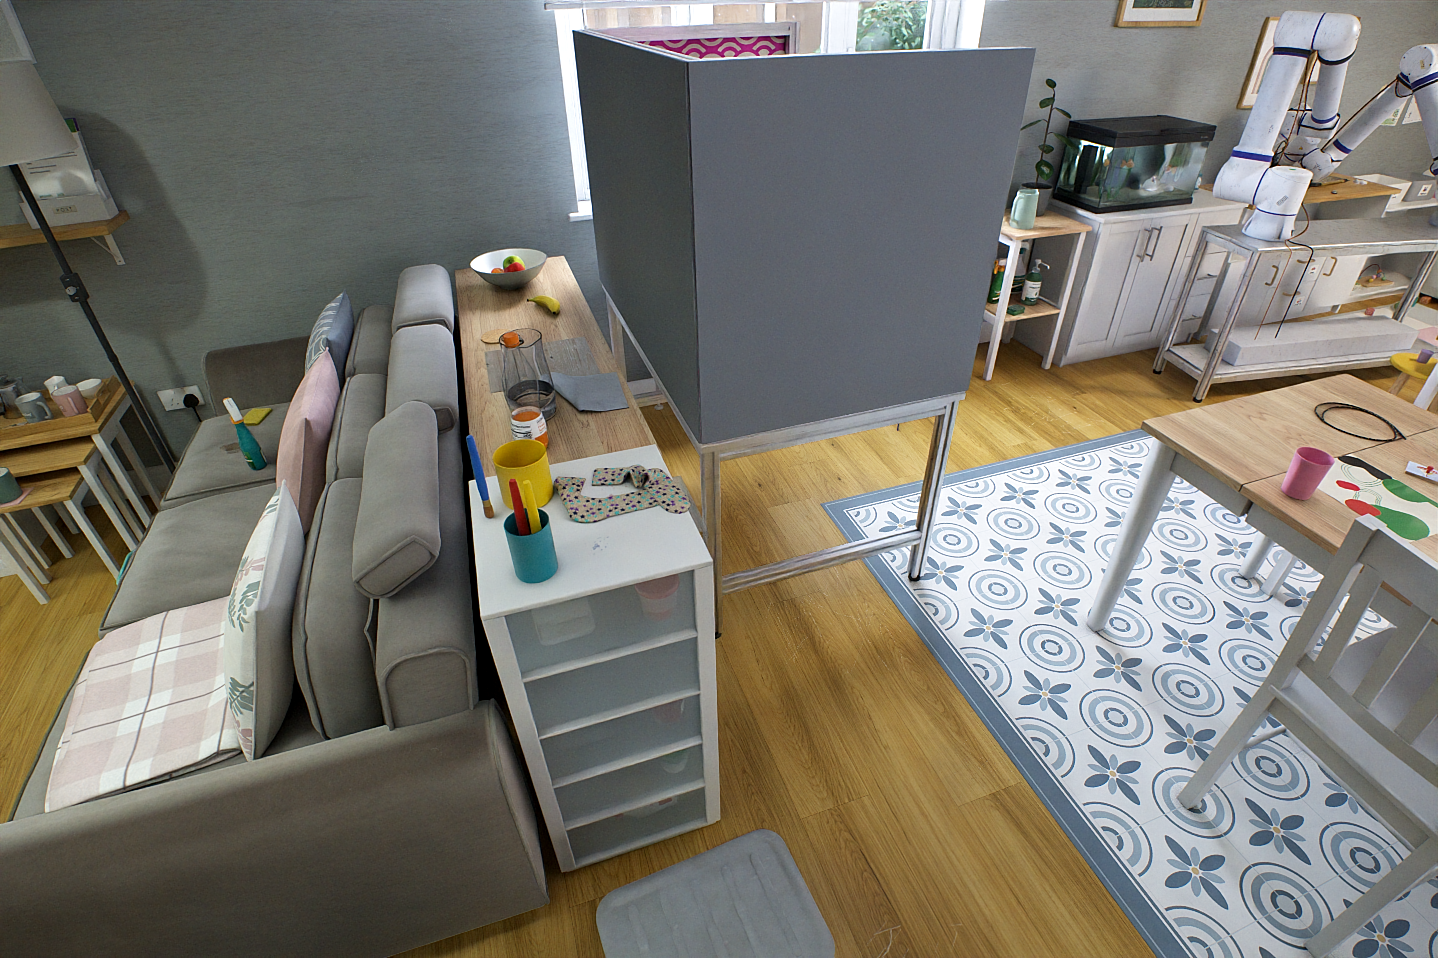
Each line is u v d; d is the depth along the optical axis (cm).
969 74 147.1
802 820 172.9
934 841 167.8
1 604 235.7
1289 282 390.3
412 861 125.9
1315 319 415.7
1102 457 299.0
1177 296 364.9
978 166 159.8
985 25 297.2
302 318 272.6
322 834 115.5
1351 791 153.0
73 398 232.8
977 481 286.3
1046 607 229.2
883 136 148.4
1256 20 338.3
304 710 146.7
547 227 284.8
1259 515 161.0
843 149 147.0
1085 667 209.0
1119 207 328.0
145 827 110.2
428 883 131.1
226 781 116.8
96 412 235.9
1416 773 129.8
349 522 148.5
